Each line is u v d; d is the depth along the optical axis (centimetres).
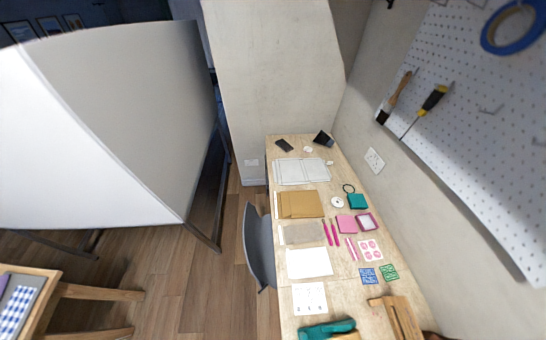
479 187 35.8
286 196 81.9
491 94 31.8
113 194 48.8
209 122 118.9
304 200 80.6
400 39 57.7
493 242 33.9
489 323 32.4
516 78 26.7
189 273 118.4
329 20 74.6
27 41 162.7
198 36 101.5
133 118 44.4
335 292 54.9
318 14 72.5
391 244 66.7
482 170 35.0
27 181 39.5
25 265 109.9
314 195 83.4
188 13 194.5
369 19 73.2
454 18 36.6
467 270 39.7
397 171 65.6
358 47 84.6
